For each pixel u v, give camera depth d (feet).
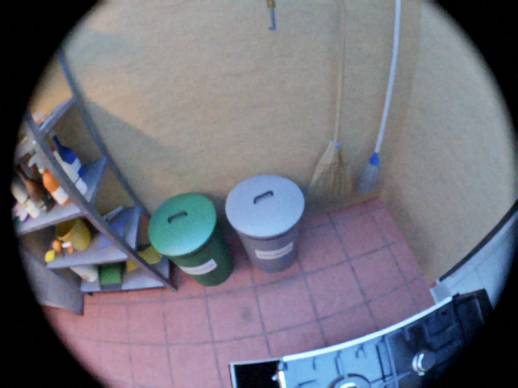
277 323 3.623
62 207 2.136
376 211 5.006
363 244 4.494
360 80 2.891
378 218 4.871
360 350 1.311
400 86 3.044
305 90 2.893
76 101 1.941
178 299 4.033
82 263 2.853
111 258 2.920
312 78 2.771
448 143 2.638
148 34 1.842
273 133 3.324
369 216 4.940
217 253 3.553
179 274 4.420
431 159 3.144
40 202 1.931
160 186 3.545
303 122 3.286
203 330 3.589
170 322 3.688
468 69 1.730
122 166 3.049
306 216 5.131
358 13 2.087
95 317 3.599
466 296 1.126
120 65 1.990
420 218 3.751
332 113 3.259
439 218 3.175
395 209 4.635
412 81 2.986
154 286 3.861
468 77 1.794
